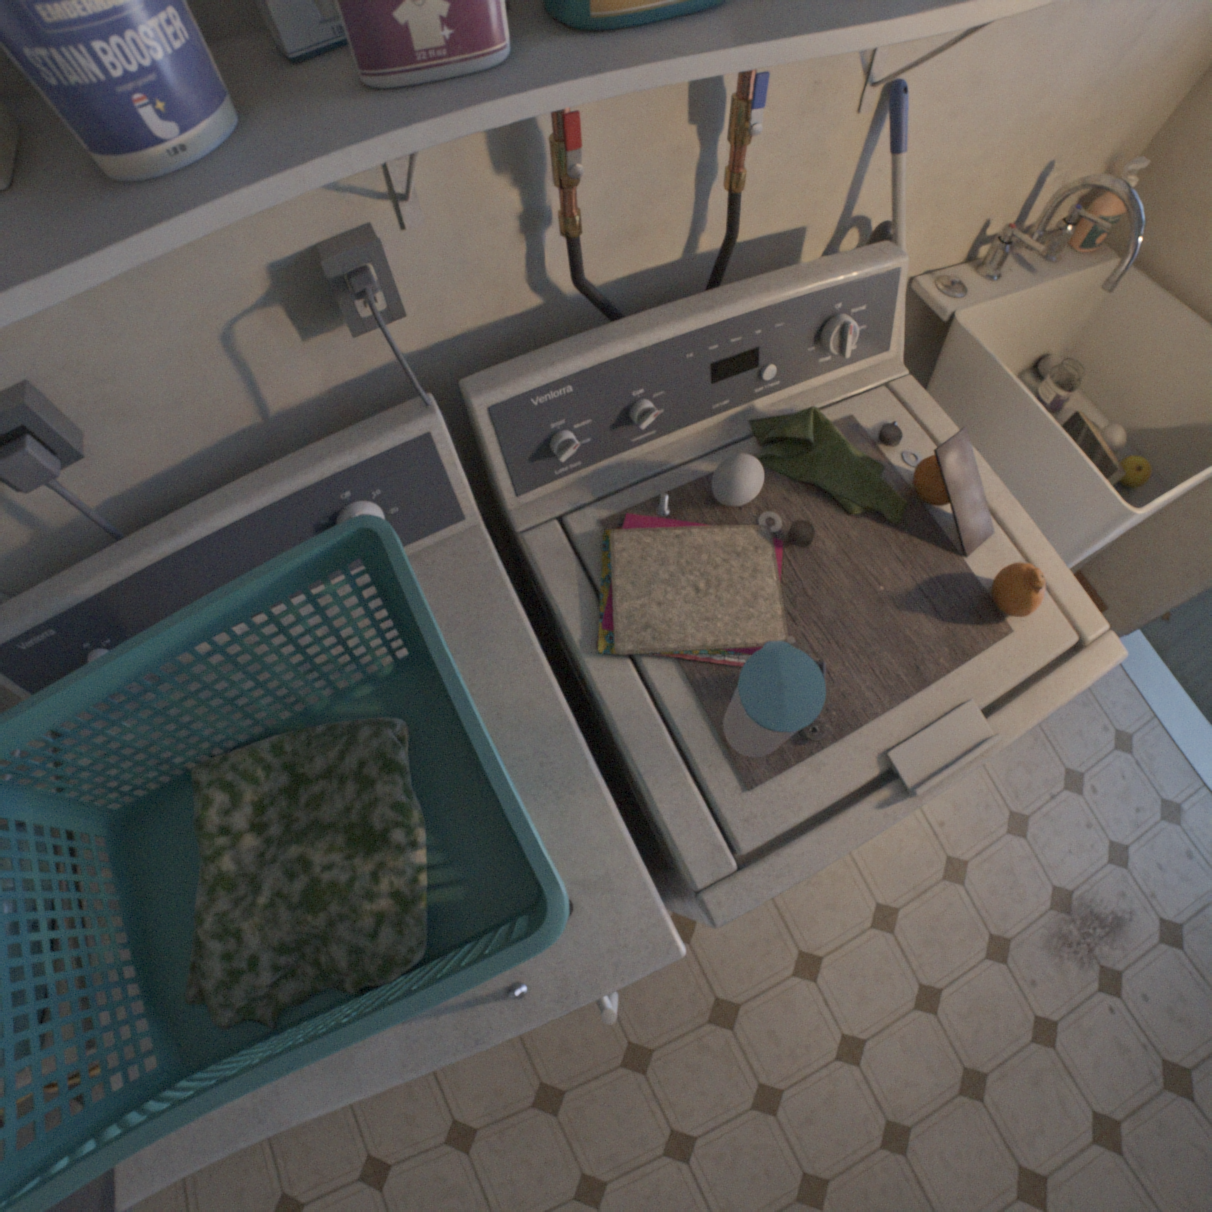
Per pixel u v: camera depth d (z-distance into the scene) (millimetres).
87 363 605
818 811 701
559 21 405
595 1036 1369
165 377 673
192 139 337
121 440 707
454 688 505
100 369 619
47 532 752
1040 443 1028
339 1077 599
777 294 803
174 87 312
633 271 875
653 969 640
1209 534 1265
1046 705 728
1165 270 1131
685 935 1456
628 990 1410
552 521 867
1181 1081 1233
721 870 678
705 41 380
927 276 1134
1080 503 995
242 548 734
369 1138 1280
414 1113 1304
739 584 799
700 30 389
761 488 870
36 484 617
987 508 812
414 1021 624
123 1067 544
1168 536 1367
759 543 821
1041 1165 1187
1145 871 1421
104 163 335
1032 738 1592
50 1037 620
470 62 360
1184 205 1058
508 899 673
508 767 736
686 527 836
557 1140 1272
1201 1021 1277
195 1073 585
